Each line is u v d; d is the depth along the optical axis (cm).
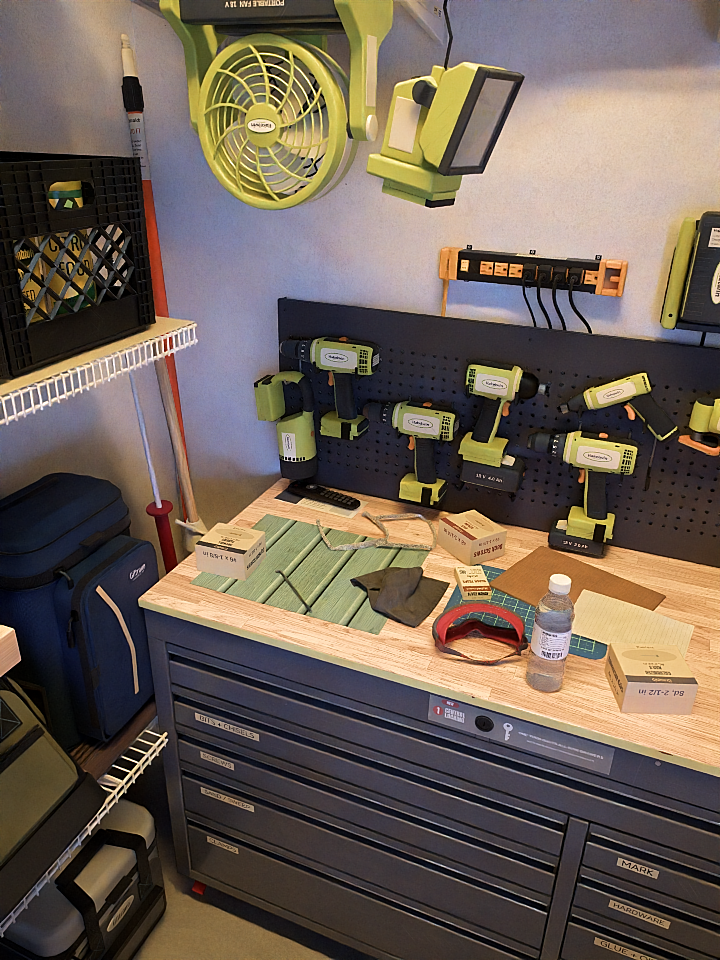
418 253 158.4
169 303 188.0
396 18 142.0
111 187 113.4
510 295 154.4
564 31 132.3
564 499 163.3
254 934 173.1
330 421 169.4
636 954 129.1
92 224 111.6
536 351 152.7
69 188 107.8
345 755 139.2
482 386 151.9
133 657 143.6
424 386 165.5
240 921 175.8
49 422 161.2
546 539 165.2
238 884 168.2
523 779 123.2
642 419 145.8
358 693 129.7
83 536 134.2
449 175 105.7
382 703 128.4
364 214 159.5
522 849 129.6
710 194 133.6
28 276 101.8
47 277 105.4
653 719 115.2
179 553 219.8
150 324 128.3
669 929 123.9
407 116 107.3
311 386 171.3
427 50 142.1
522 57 136.4
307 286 171.4
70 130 151.7
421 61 143.3
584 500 156.3
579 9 130.2
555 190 143.2
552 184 143.0
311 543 160.9
